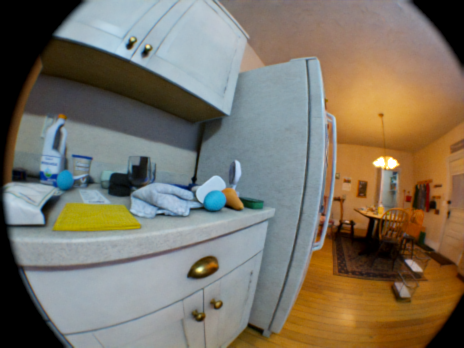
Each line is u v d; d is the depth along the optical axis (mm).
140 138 647
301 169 623
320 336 566
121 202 292
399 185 3113
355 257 1844
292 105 655
